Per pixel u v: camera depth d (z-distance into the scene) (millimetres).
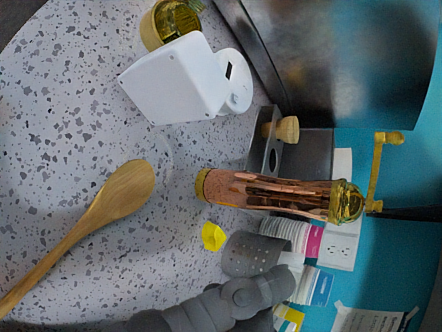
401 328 249
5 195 93
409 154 415
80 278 142
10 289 83
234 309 61
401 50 196
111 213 161
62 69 122
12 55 82
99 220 149
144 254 204
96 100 152
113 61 159
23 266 100
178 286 249
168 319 54
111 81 161
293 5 217
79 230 134
